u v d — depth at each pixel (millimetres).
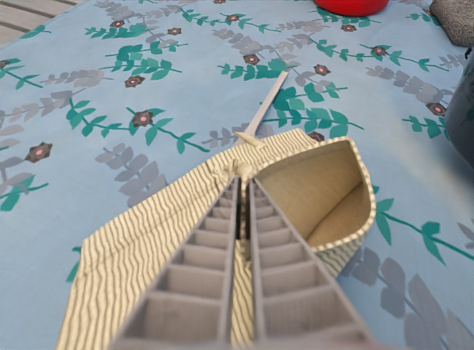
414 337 180
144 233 210
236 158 244
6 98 315
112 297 185
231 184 146
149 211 220
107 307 183
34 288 196
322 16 453
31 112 300
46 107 306
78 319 181
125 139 276
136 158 261
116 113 300
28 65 357
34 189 240
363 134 283
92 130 284
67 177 247
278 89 318
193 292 77
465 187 244
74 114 299
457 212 228
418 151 269
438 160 262
